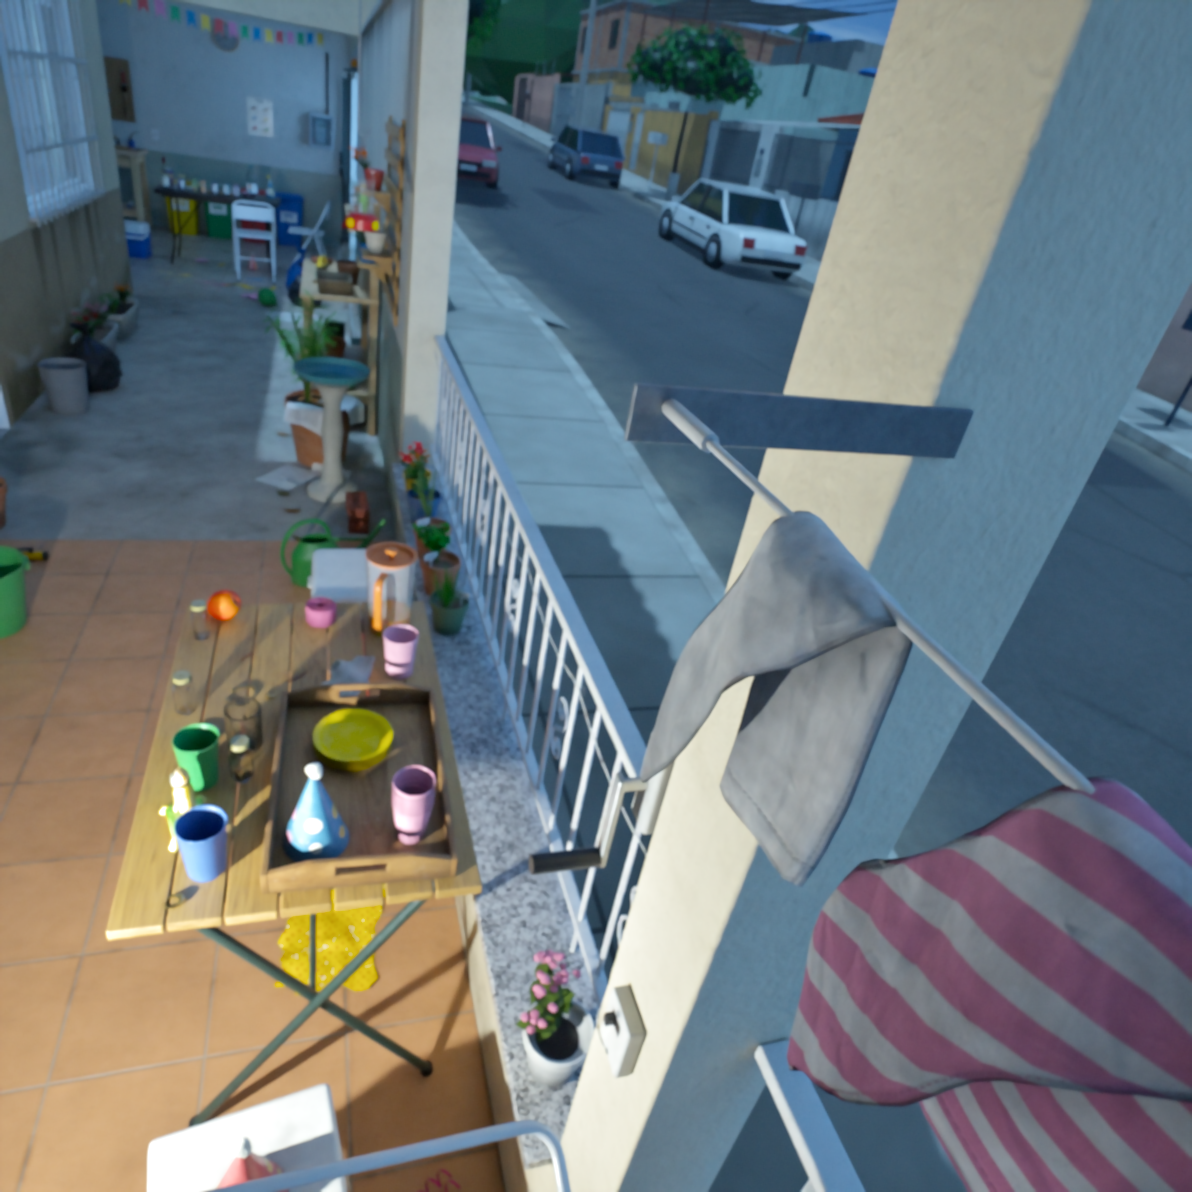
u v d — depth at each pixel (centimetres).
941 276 42.6
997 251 39.7
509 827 176.6
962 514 49.0
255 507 388.2
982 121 39.8
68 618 290.8
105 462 405.9
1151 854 15.8
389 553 178.5
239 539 359.2
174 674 150.4
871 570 49.4
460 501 272.0
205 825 124.8
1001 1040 16.8
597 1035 100.2
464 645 234.1
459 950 199.9
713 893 69.3
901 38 45.2
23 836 208.4
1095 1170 18.1
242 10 616.7
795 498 56.5
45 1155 149.3
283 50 952.7
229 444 449.1
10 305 426.1
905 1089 19.5
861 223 48.9
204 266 846.5
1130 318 44.2
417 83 277.2
